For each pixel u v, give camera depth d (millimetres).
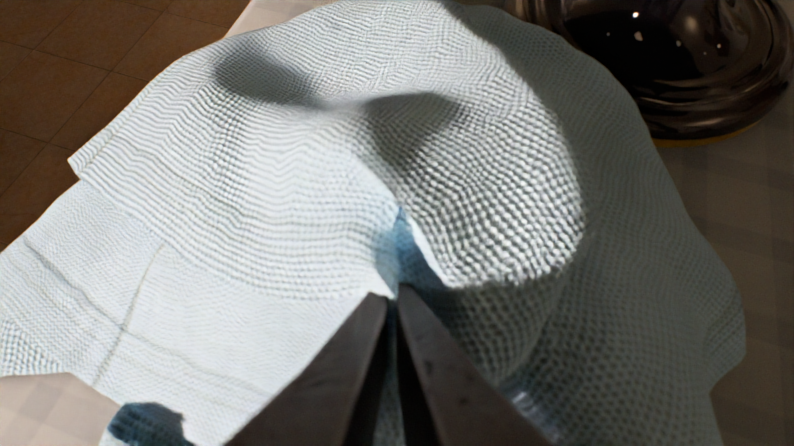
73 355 127
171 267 118
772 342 135
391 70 144
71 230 144
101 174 146
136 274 127
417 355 66
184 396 115
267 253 104
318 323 100
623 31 169
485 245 86
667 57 166
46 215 151
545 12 183
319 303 98
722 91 164
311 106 135
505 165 93
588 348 89
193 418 113
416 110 109
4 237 1094
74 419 125
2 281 143
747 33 175
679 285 110
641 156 140
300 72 161
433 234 84
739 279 144
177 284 115
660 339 93
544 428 93
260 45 172
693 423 86
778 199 158
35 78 1342
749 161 166
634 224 112
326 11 175
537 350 90
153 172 135
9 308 136
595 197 92
